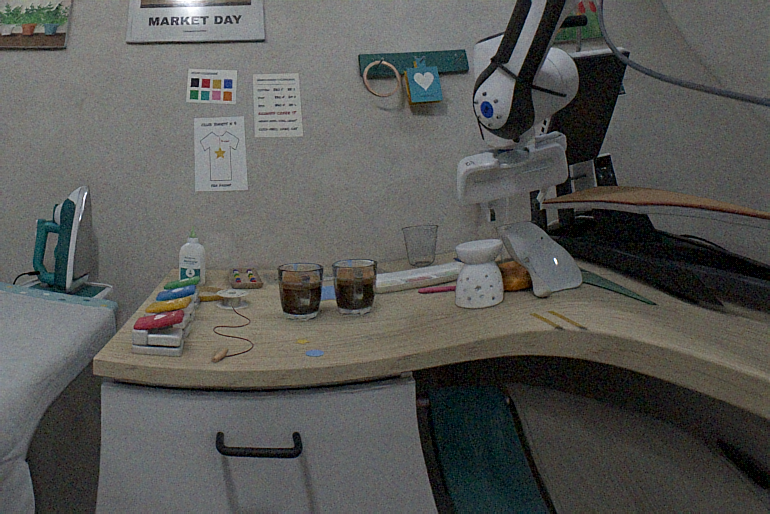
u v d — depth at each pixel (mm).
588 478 338
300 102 1156
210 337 498
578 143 718
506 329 362
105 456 346
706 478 342
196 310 630
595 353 333
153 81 1229
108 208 1076
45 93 1244
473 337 363
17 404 313
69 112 1210
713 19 982
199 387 398
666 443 349
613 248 490
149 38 1275
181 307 515
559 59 445
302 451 333
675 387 381
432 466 682
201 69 1230
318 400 361
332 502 312
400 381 360
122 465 341
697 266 451
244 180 1077
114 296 967
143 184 1098
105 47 1293
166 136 1153
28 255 1029
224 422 360
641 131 941
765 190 853
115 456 346
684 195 523
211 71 1224
